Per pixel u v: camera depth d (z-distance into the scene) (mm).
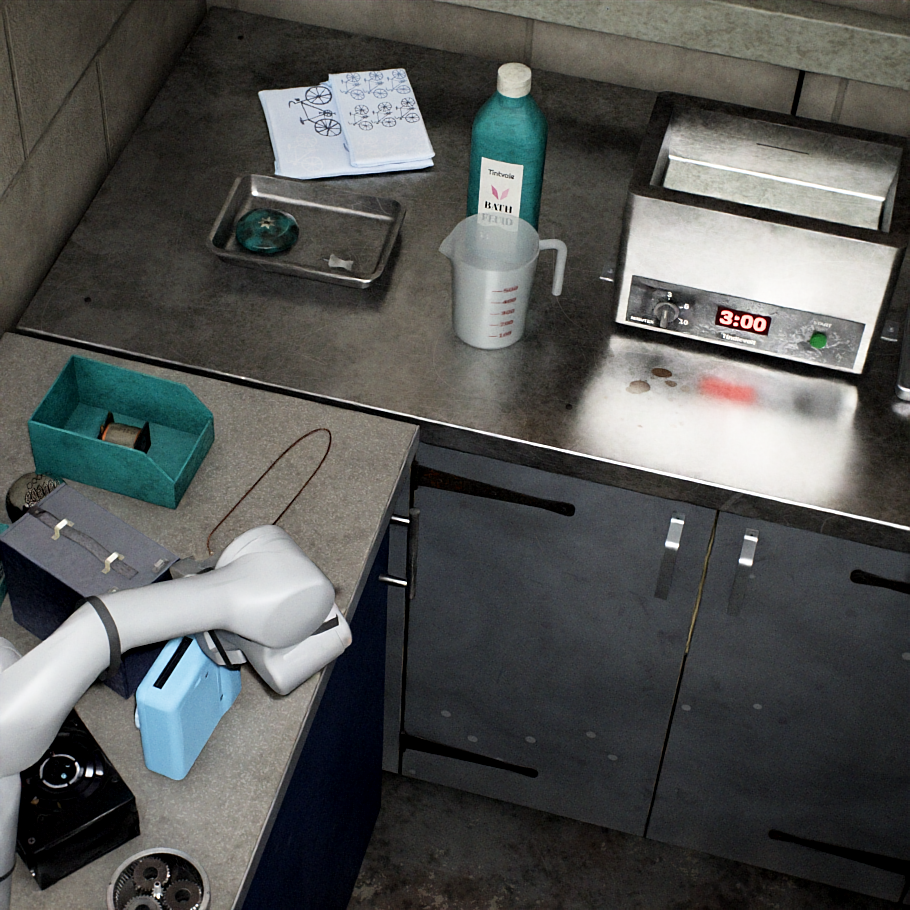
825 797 2433
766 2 2317
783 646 2239
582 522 2178
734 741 2400
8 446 2025
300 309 2181
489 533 2237
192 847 1709
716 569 2173
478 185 2172
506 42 2489
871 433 2081
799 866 2561
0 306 2116
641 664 2338
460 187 2335
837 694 2276
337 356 2132
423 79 2478
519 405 2091
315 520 1971
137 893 1673
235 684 1791
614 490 2124
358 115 2402
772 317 2097
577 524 2183
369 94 2430
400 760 2657
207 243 2206
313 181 2287
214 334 2149
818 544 2097
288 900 2082
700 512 2112
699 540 2146
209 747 1781
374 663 2296
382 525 1979
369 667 2267
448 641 2412
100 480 1979
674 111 2143
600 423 2077
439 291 2209
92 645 1248
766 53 2347
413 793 2756
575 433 2066
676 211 2029
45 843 1635
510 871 2676
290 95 2432
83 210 2299
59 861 1661
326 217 2286
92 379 2030
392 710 2557
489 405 2090
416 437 2065
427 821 2725
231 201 2260
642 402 2101
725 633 2251
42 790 1714
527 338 2162
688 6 2329
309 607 1358
